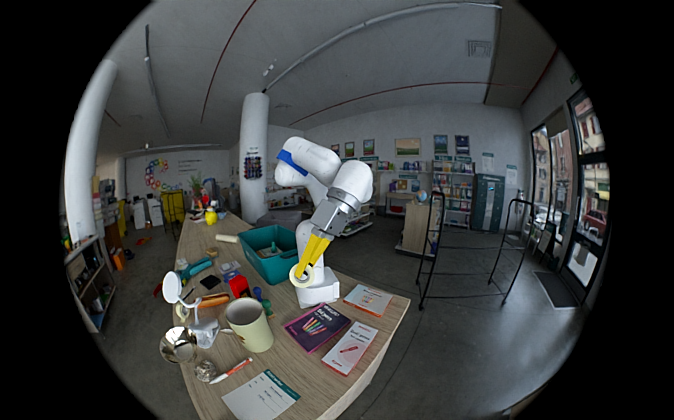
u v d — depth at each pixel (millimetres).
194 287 411
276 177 463
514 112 2057
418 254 2458
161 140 4361
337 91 4030
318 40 1842
